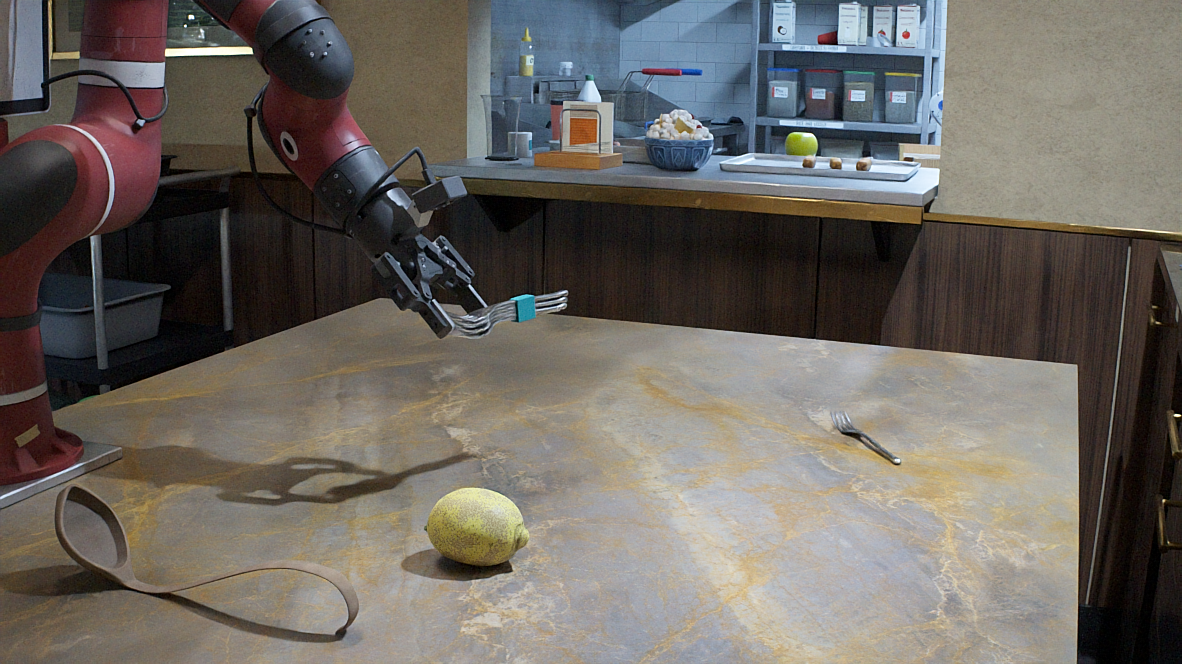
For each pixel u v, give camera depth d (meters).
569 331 2.199
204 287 3.364
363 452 1.517
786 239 2.719
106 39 1.425
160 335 3.210
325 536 1.249
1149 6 2.346
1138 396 2.487
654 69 5.161
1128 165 2.423
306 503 1.339
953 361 2.025
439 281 1.394
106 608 1.060
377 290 3.147
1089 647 2.619
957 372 1.953
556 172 2.695
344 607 1.087
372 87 3.058
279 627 1.043
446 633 1.044
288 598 1.101
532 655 1.008
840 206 2.473
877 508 1.353
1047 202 2.502
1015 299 2.551
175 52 3.243
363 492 1.379
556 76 5.448
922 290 2.624
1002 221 2.529
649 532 1.280
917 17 5.619
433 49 2.974
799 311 2.738
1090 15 2.395
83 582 1.111
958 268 2.586
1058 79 2.445
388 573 1.163
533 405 1.736
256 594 1.106
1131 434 2.506
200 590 1.109
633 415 1.696
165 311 3.436
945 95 2.541
